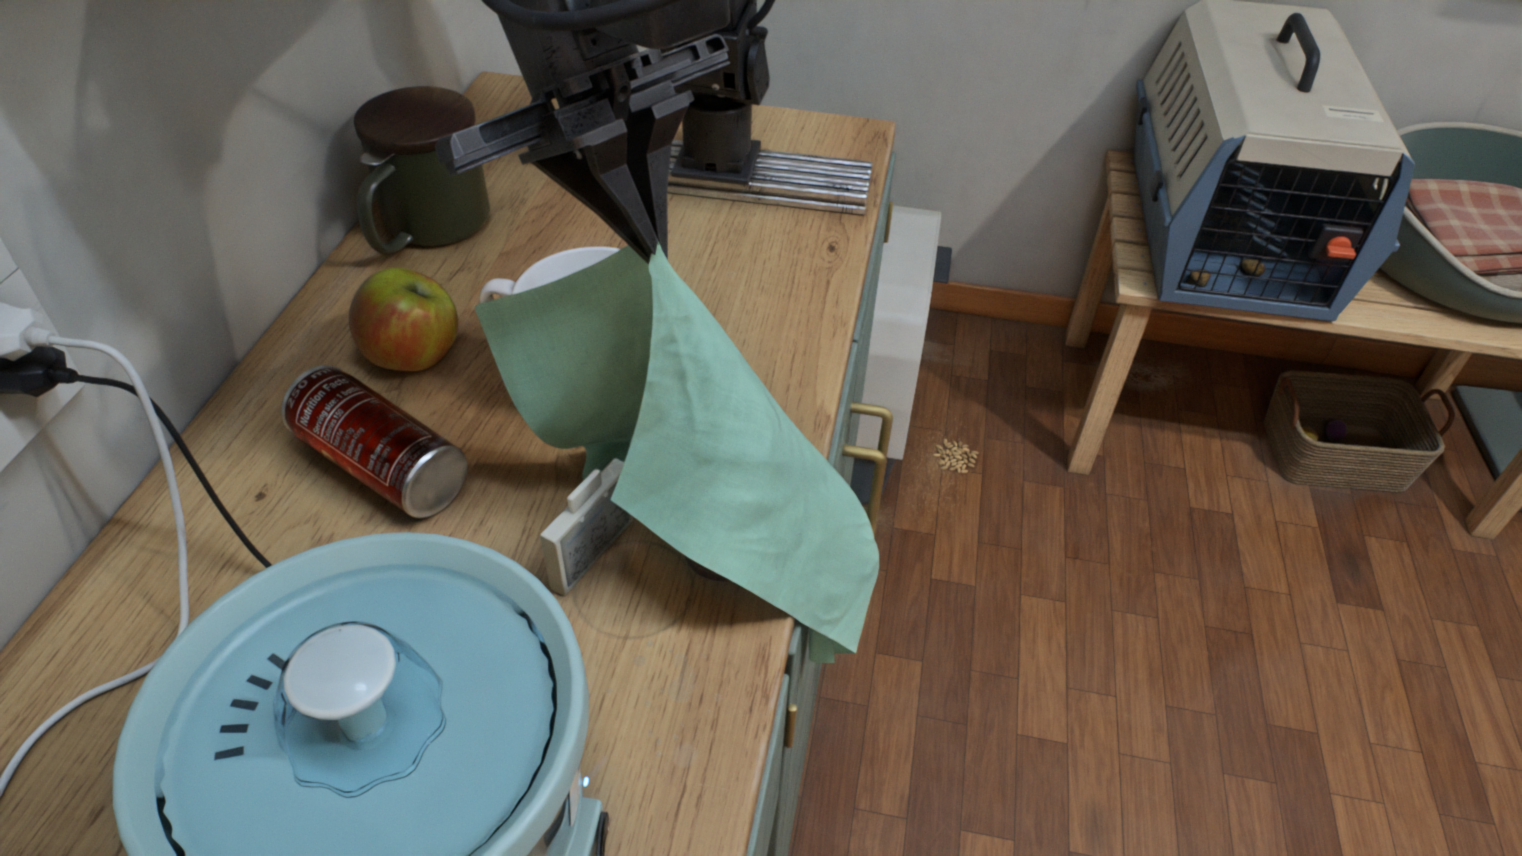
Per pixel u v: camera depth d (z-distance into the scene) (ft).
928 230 5.293
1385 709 4.921
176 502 1.901
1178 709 4.890
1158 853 4.406
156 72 2.120
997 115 5.949
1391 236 4.492
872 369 5.010
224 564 2.098
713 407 1.800
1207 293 4.858
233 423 2.376
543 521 2.200
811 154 3.268
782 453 1.895
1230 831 4.483
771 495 1.883
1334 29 4.988
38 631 1.977
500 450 2.340
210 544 2.133
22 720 1.848
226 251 2.426
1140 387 6.462
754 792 1.796
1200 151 4.546
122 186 2.078
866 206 3.071
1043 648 5.106
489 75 3.572
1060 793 4.582
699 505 1.837
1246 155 4.339
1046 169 6.124
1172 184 4.738
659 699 1.913
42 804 1.743
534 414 2.051
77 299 2.011
